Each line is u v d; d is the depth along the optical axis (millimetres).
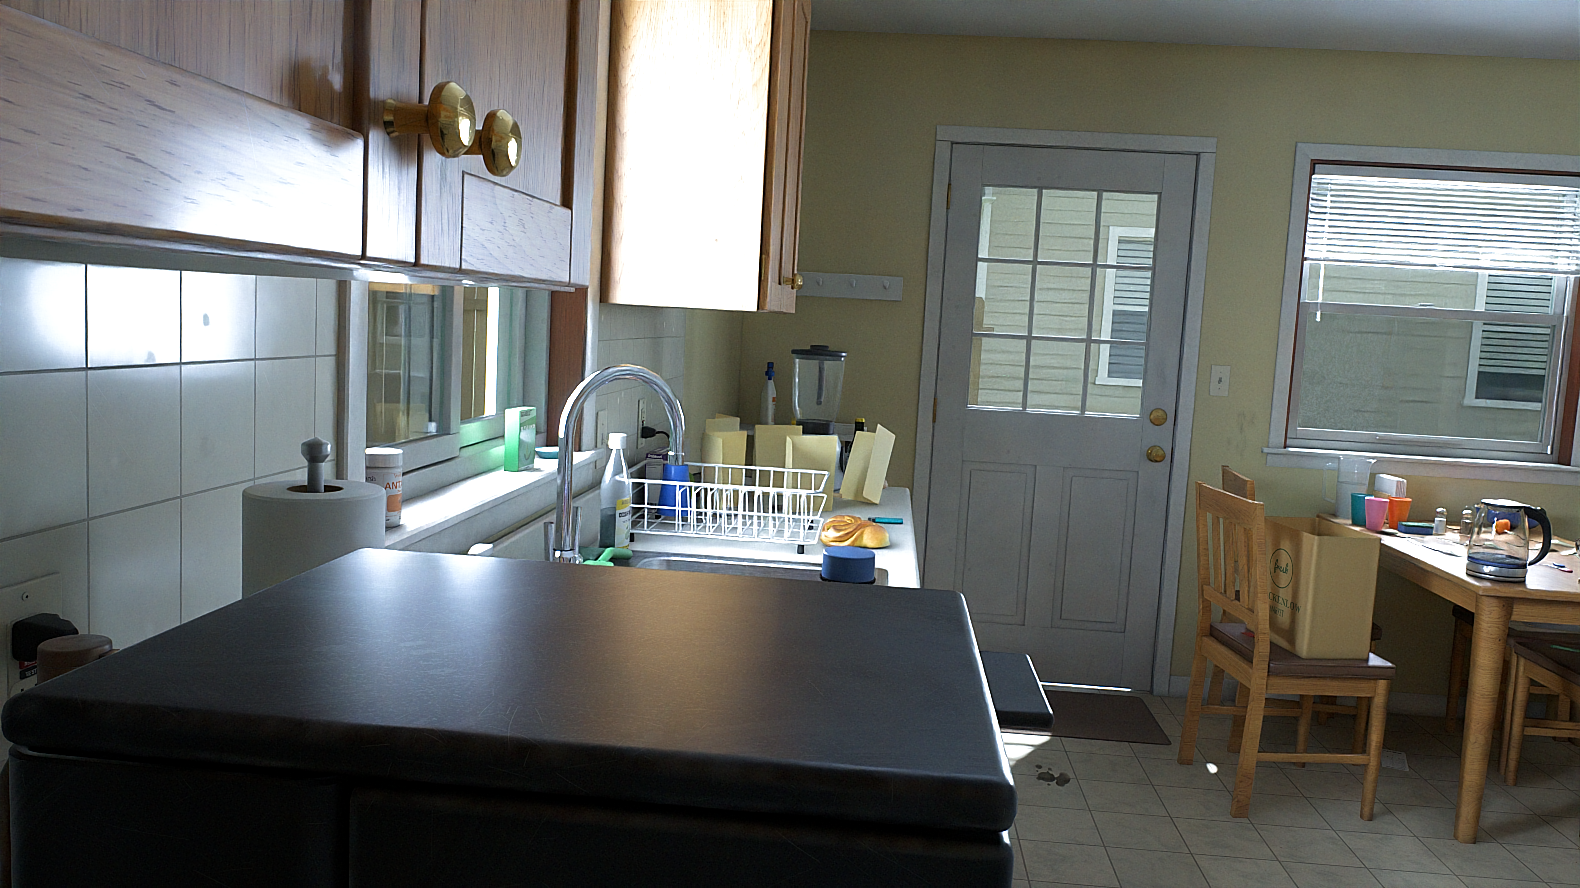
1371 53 4076
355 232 494
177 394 903
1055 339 4273
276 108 425
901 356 4314
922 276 4279
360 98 497
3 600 728
